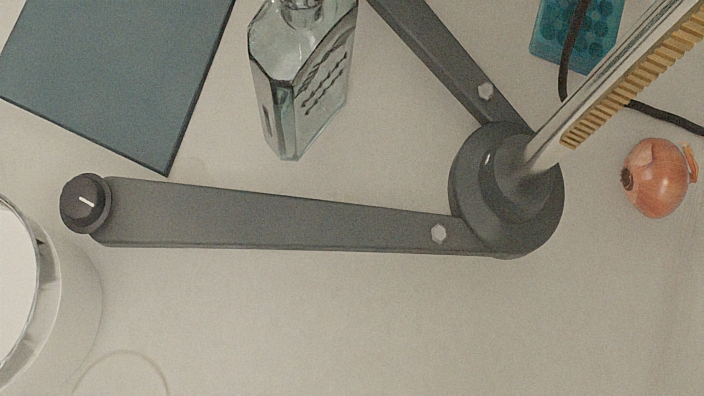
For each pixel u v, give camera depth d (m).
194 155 0.523
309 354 0.487
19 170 0.519
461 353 0.488
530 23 0.554
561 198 0.474
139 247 0.481
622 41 0.291
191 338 0.489
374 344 0.489
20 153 0.522
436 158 0.524
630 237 0.511
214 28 0.535
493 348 0.490
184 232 0.470
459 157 0.482
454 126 0.531
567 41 0.428
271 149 0.525
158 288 0.498
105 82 0.523
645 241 0.511
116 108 0.517
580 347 0.491
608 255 0.508
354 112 0.533
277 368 0.484
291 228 0.471
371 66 0.543
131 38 0.532
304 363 0.485
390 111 0.534
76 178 0.454
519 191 0.442
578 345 0.491
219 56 0.544
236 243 0.469
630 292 0.501
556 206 0.471
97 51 0.529
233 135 0.527
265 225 0.471
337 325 0.492
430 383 0.483
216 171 0.520
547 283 0.502
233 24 0.551
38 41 0.530
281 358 0.486
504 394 0.482
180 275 0.500
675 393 0.485
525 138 0.451
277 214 0.473
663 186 0.477
